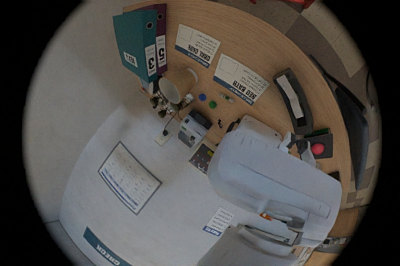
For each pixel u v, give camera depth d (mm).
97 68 304
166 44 268
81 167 436
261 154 97
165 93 344
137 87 745
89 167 469
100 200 422
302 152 103
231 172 93
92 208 364
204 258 51
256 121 310
